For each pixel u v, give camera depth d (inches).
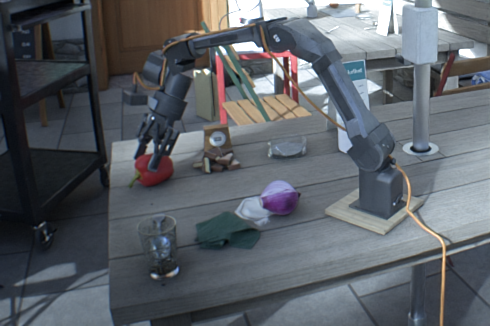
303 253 37.02
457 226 41.20
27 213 76.90
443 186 47.65
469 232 41.85
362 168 41.27
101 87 165.75
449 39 109.82
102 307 68.64
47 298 68.60
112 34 181.08
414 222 41.60
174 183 46.31
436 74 128.14
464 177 49.44
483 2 134.75
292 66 111.91
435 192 46.84
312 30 42.37
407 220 41.88
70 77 90.00
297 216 41.97
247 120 94.69
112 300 30.32
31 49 132.41
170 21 190.20
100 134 100.41
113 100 157.46
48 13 83.75
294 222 41.08
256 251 36.96
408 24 53.27
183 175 47.97
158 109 44.73
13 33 130.95
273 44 41.35
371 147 40.60
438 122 63.42
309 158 52.80
